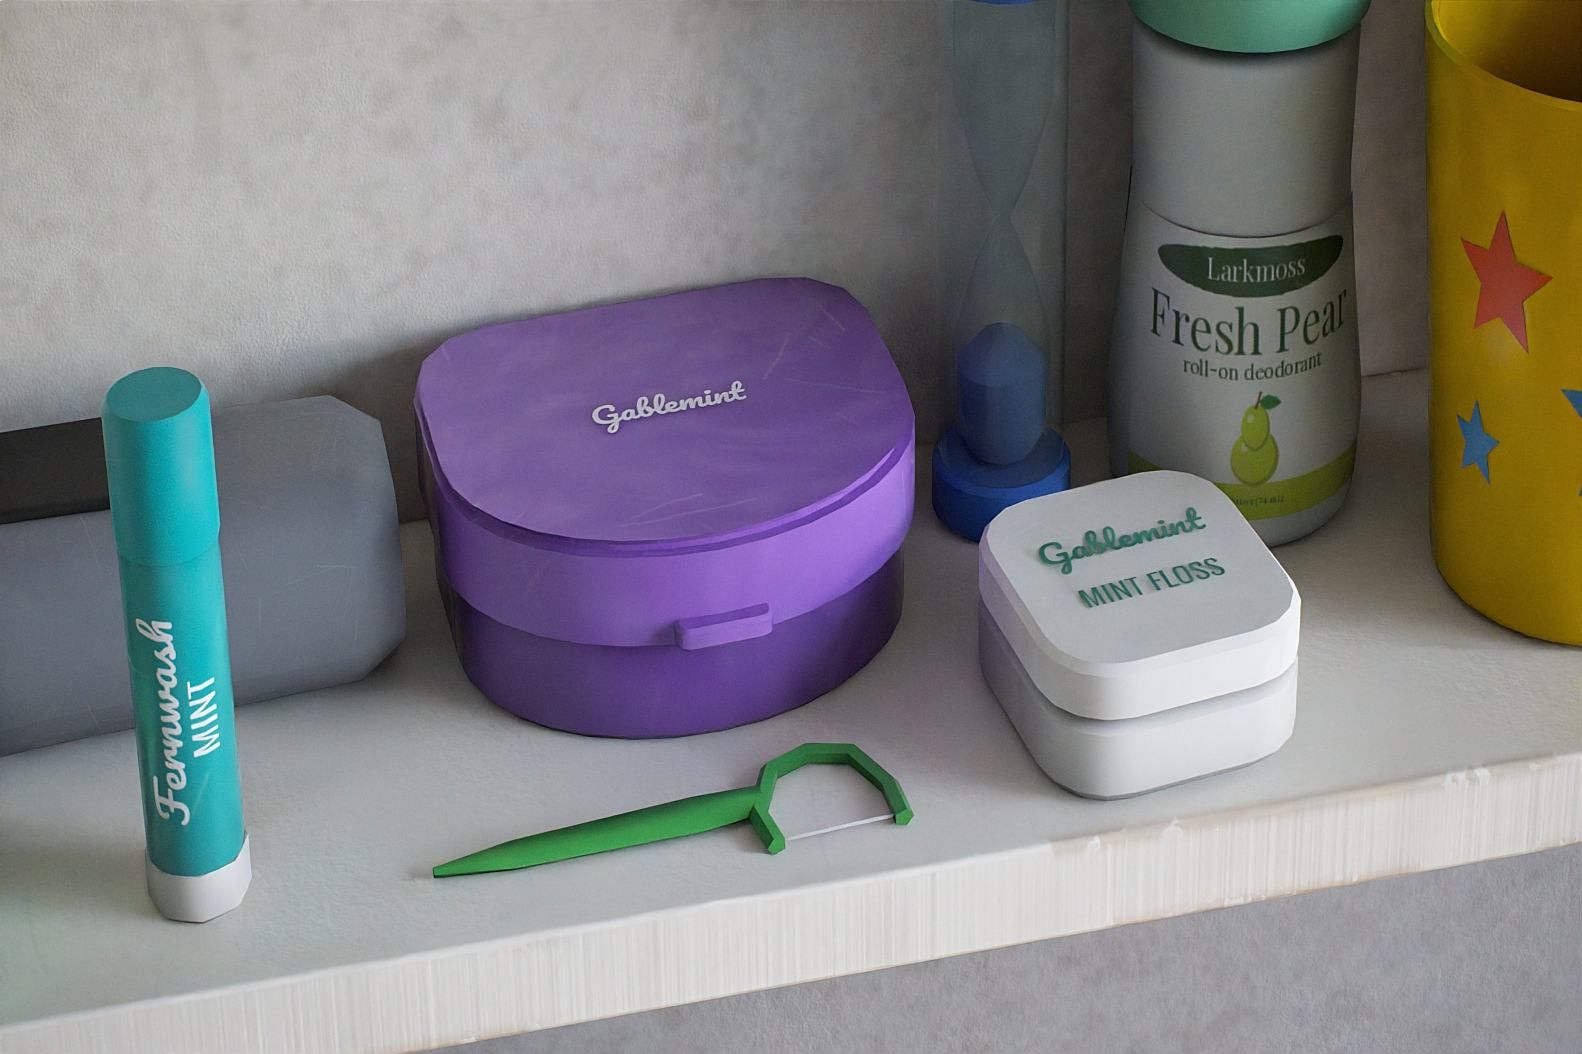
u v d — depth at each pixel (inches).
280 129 22.95
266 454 22.20
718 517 21.62
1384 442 24.68
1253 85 22.33
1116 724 21.20
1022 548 22.07
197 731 20.23
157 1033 20.24
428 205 23.38
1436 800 21.60
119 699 21.75
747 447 22.27
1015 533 22.21
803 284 23.94
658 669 21.83
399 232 23.40
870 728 22.10
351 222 23.30
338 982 20.38
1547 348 21.70
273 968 20.37
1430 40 21.89
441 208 23.40
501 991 20.64
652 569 21.47
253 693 22.07
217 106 22.80
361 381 23.74
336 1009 20.44
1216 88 22.39
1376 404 25.09
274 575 21.75
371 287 23.51
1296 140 22.53
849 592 22.24
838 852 21.10
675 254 23.90
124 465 19.58
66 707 21.67
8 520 21.57
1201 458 23.24
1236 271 22.81
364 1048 20.58
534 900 20.81
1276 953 27.55
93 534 21.58
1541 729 21.91
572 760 21.91
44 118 22.58
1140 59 22.85
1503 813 21.75
